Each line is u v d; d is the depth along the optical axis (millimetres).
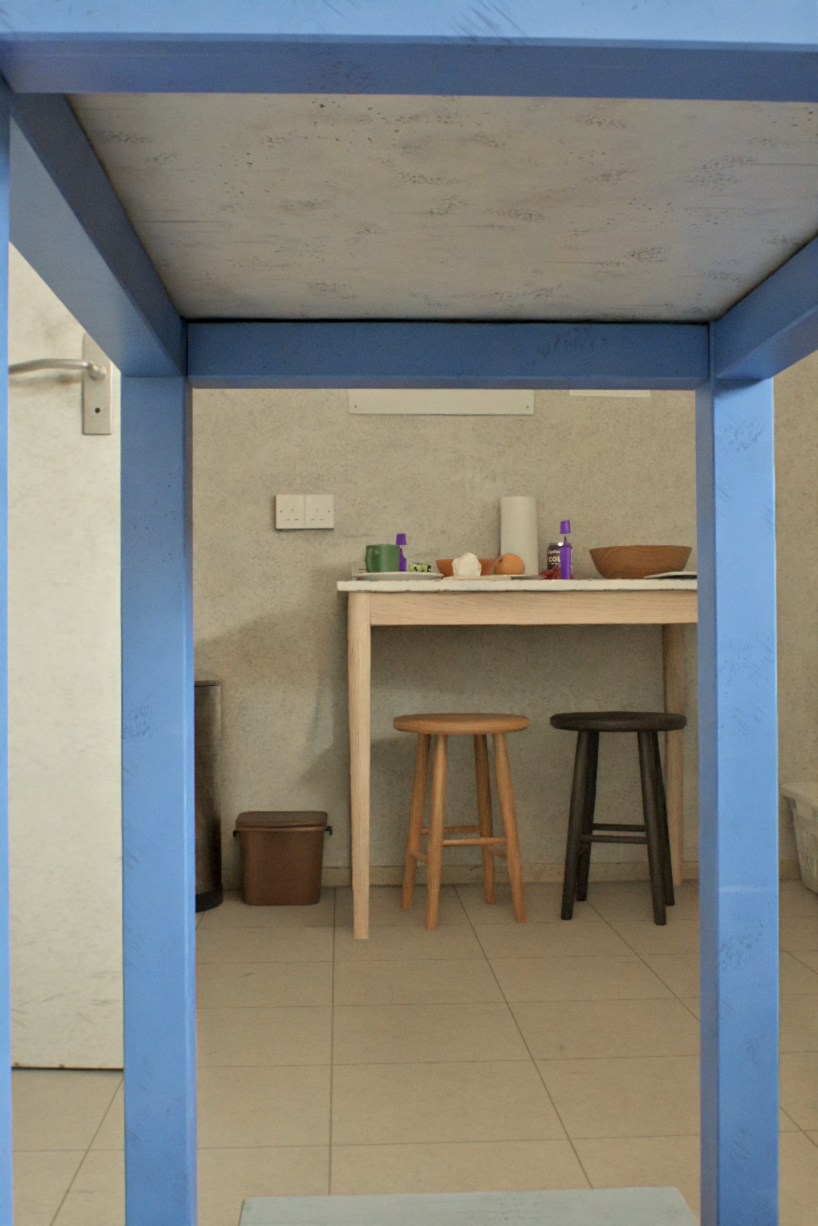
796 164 503
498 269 649
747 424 753
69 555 1839
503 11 322
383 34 320
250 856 2965
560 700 3246
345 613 3223
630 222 575
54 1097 1728
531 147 485
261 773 3206
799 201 547
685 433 3274
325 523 3188
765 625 751
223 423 3216
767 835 749
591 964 2423
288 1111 1677
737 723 750
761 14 325
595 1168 1487
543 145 484
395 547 2993
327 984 2296
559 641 3249
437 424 3243
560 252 620
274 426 3222
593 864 3229
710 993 760
